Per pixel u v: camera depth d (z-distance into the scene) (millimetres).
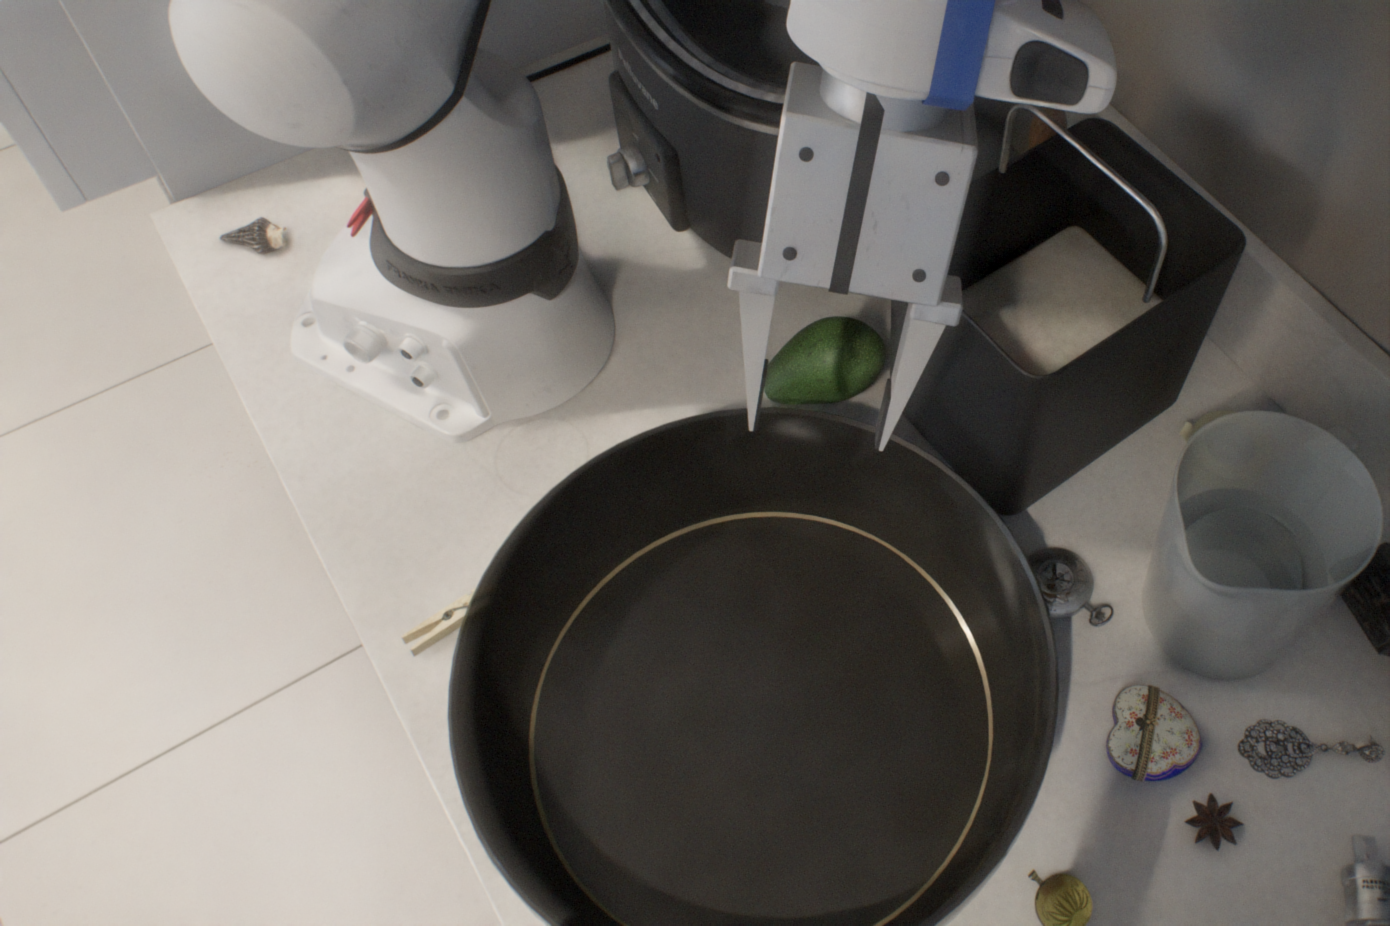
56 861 1568
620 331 942
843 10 478
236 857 1581
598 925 688
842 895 716
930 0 470
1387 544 820
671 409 904
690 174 908
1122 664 809
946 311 583
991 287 862
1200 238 812
